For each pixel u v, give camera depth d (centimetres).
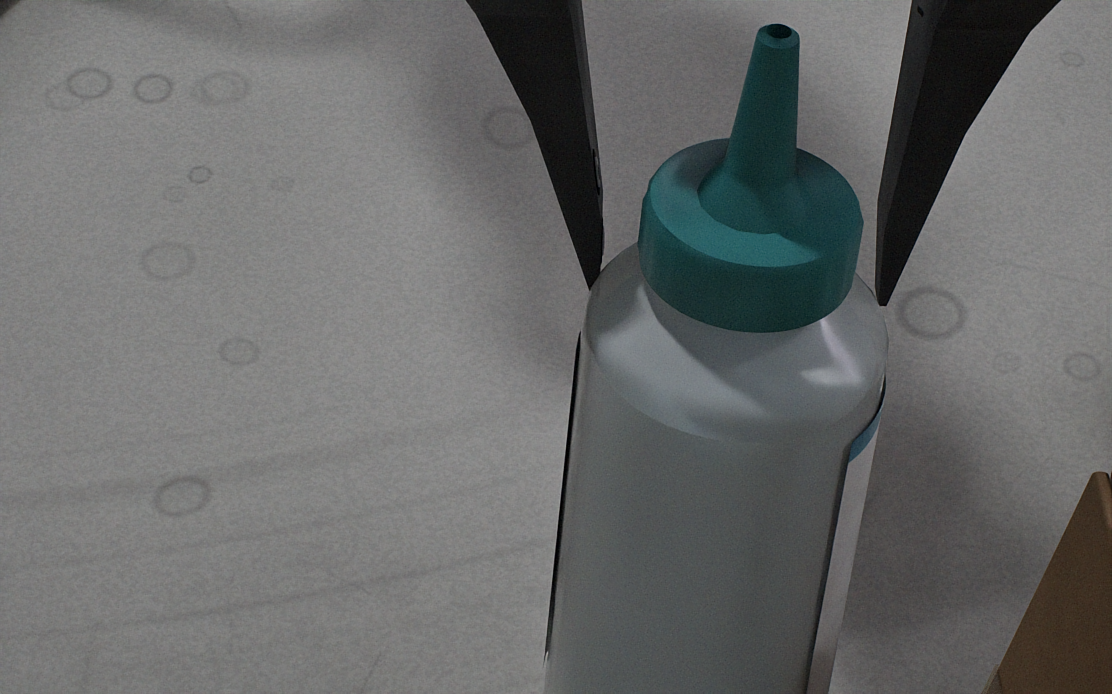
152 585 75.2
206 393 79.5
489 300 81.9
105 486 77.3
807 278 54.0
